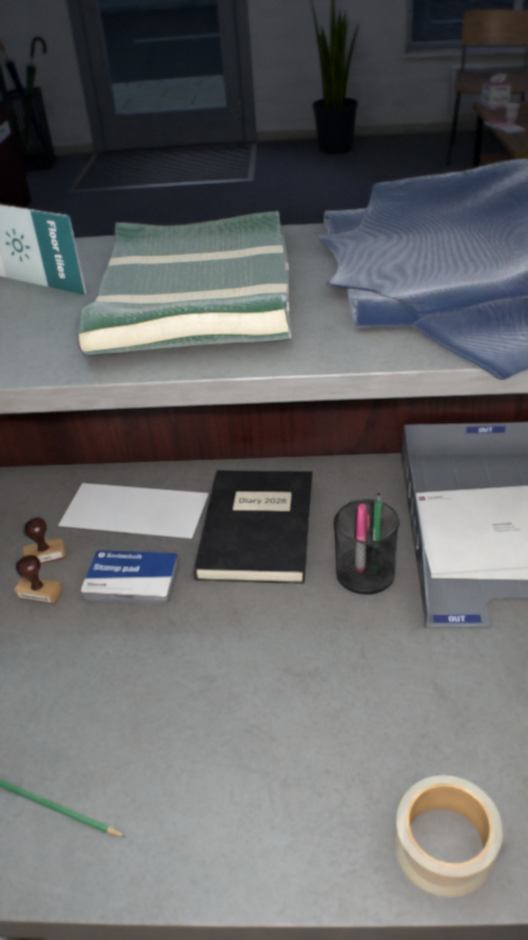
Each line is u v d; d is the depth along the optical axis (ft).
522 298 2.557
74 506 3.779
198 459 4.022
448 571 3.248
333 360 2.465
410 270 2.862
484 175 3.164
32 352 2.648
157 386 2.443
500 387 2.407
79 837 2.464
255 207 13.756
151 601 3.237
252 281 2.810
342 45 14.638
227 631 3.108
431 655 2.944
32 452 4.023
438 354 2.452
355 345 2.531
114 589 3.253
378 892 2.266
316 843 2.400
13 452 4.027
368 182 14.445
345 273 2.887
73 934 2.318
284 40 15.760
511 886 2.247
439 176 3.259
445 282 2.721
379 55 15.890
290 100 16.547
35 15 15.535
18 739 2.769
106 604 3.267
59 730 2.790
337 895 2.268
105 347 2.492
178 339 2.494
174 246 3.142
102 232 13.315
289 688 2.872
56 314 2.869
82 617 3.217
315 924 2.206
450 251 2.941
